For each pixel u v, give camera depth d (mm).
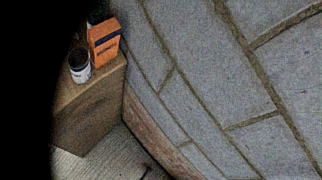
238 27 239
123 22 258
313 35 223
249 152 478
